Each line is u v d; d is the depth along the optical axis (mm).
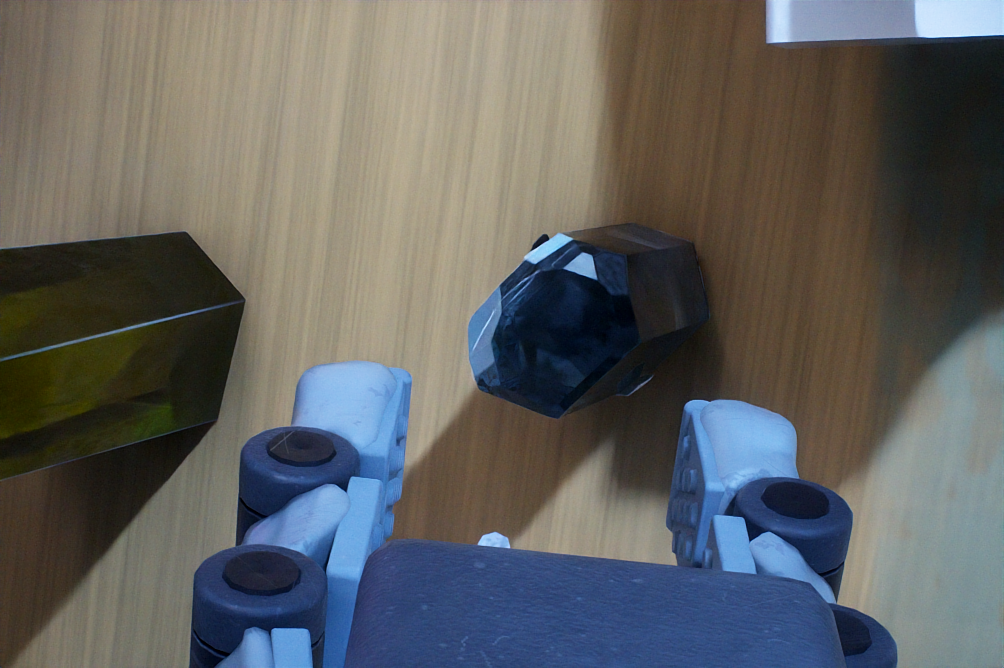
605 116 299
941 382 286
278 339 322
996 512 285
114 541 336
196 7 321
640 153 298
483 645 119
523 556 129
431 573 126
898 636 292
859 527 292
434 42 308
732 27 291
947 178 283
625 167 299
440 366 312
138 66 325
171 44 323
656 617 124
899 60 284
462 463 313
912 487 289
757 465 219
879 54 285
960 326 284
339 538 196
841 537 208
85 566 338
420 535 316
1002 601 286
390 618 121
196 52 322
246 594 183
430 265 311
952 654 289
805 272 291
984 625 287
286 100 317
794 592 128
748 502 210
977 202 282
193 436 329
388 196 313
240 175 321
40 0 331
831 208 289
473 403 311
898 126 285
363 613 122
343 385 225
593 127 300
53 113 332
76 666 341
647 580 128
